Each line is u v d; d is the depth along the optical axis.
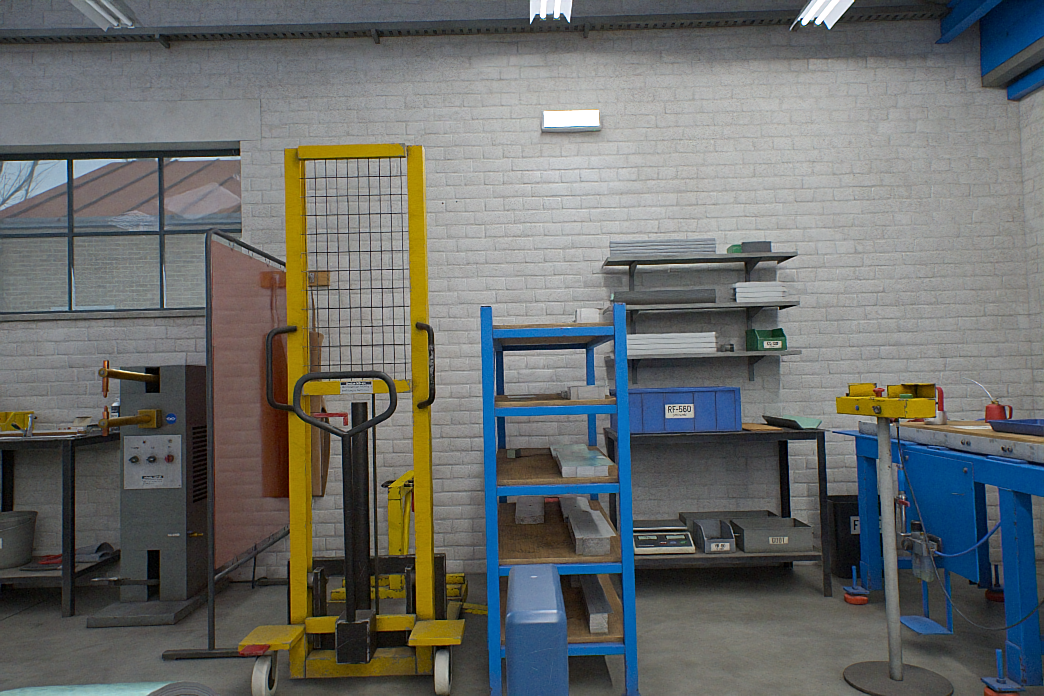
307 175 4.439
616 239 4.420
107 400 4.392
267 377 2.752
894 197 4.425
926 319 4.400
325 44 4.469
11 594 4.230
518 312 4.404
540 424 4.380
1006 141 4.437
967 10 4.195
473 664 2.970
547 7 4.048
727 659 2.955
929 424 3.228
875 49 4.458
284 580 4.220
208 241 3.195
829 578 3.742
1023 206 4.420
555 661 0.791
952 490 2.870
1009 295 4.401
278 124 4.454
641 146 4.441
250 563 4.355
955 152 4.433
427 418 2.865
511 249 4.421
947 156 4.432
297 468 2.860
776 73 4.455
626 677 2.602
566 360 4.396
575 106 4.450
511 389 4.388
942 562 2.956
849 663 2.890
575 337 3.343
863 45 4.458
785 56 4.458
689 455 4.372
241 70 4.463
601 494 4.365
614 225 4.424
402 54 4.467
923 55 4.456
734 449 4.375
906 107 4.448
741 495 4.362
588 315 2.769
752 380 4.369
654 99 4.453
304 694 2.735
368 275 4.416
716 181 4.431
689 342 4.085
